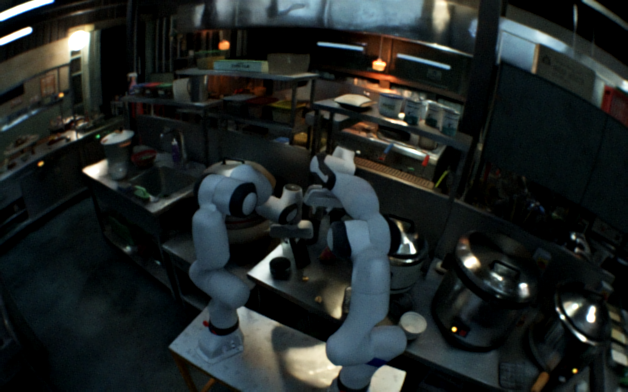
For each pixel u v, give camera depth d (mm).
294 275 1565
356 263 866
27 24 2752
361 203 914
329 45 6363
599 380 918
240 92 4631
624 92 849
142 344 1992
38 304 2045
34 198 2705
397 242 910
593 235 2584
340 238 893
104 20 4483
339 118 1834
